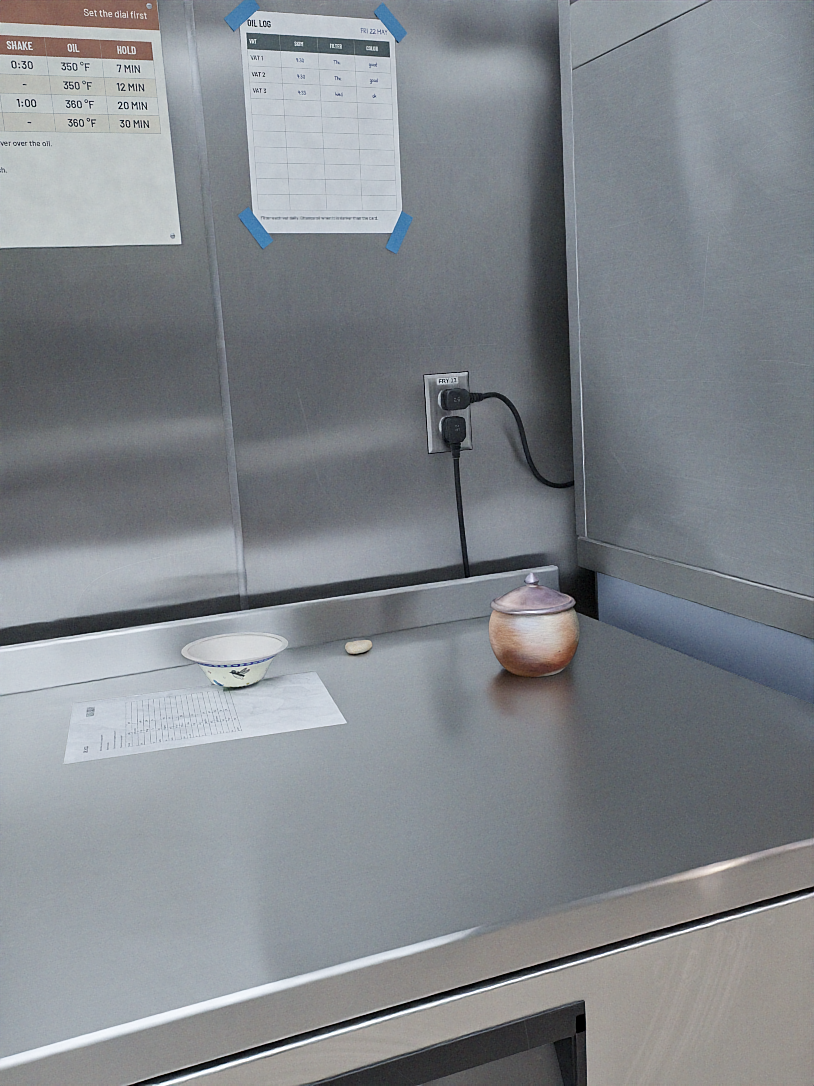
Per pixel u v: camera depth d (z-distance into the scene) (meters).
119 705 1.324
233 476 1.532
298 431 1.559
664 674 1.309
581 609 1.771
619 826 0.916
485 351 1.647
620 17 1.428
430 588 1.593
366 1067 0.751
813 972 0.890
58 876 0.893
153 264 1.456
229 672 1.322
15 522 1.438
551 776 1.028
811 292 1.169
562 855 0.872
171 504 1.508
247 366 1.520
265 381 1.532
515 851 0.883
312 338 1.548
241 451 1.533
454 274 1.612
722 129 1.270
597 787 0.997
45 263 1.408
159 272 1.460
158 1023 0.693
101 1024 0.691
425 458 1.636
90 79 1.394
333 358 1.563
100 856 0.924
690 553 1.423
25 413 1.424
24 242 1.392
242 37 1.457
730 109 1.254
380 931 0.776
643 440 1.491
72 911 0.835
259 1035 0.719
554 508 1.728
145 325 1.463
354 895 0.829
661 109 1.370
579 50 1.524
